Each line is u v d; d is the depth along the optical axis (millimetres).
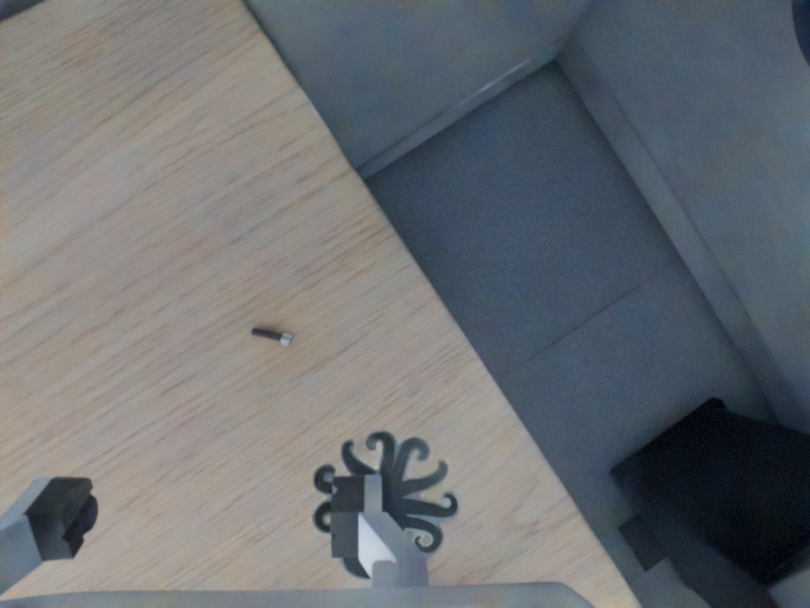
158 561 259
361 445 265
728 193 839
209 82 259
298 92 261
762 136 711
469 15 611
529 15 734
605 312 1052
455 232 1032
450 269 1032
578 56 968
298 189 262
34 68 253
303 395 263
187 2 258
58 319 255
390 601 112
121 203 256
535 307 1043
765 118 690
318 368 263
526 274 1041
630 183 1053
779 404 1040
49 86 254
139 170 257
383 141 882
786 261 809
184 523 259
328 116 640
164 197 258
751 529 696
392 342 265
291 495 263
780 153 701
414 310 266
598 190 1049
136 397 258
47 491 148
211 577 260
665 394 1061
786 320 889
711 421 987
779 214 766
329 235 263
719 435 932
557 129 1043
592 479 1052
